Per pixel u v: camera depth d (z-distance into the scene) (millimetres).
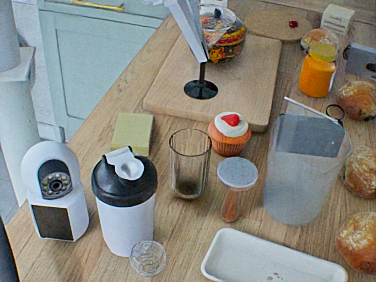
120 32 1631
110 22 1615
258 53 1064
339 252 672
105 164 578
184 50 1055
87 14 1621
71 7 1620
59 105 1962
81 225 659
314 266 639
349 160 771
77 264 637
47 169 576
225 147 799
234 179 635
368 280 635
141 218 600
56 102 1955
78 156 804
